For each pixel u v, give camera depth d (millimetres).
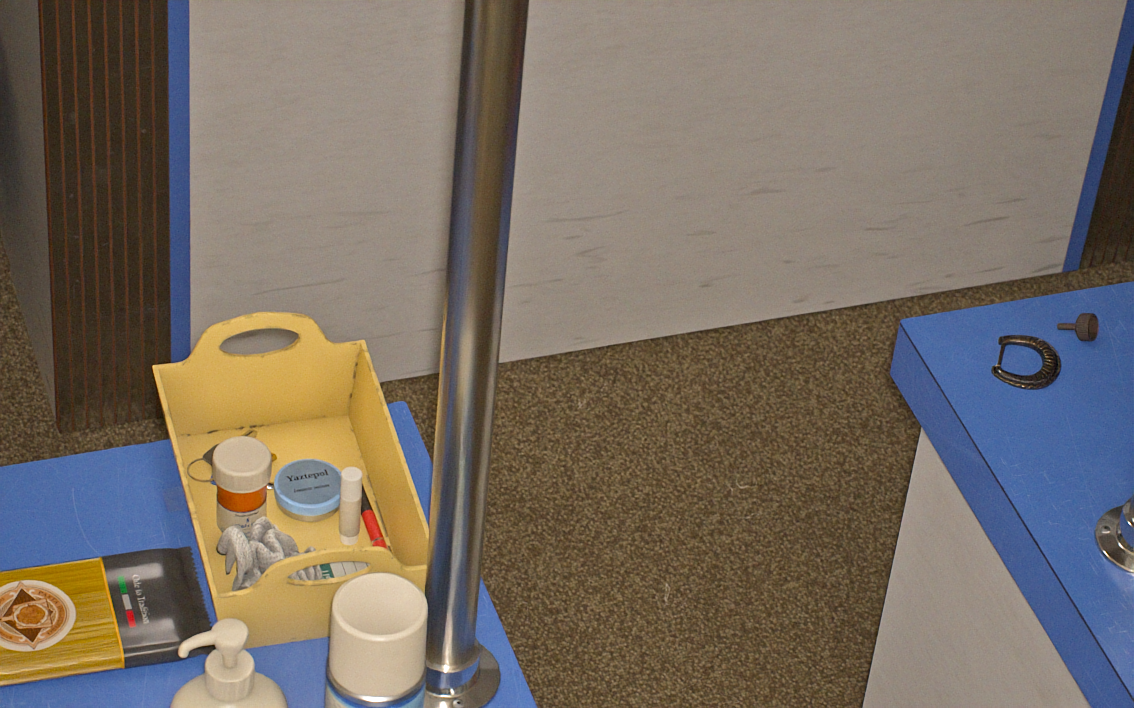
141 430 3696
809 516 3673
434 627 2125
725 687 3452
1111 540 2332
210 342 2303
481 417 1994
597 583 3560
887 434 3794
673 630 3513
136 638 2159
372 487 2312
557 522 3632
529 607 3523
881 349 3916
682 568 3590
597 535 3620
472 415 1990
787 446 3764
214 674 1964
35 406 3713
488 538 3602
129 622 2168
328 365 2344
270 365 2329
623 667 3463
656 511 3659
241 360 2319
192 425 2338
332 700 1992
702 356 3879
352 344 2339
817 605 3561
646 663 3471
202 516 2276
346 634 1943
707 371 3858
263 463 2221
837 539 3647
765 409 3812
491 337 1951
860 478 3730
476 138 1841
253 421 2352
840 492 3709
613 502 3665
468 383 1970
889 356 3907
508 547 3594
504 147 1848
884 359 3902
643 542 3617
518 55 1808
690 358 3874
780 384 3850
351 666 1958
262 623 2166
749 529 3648
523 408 3779
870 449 3771
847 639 3523
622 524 3638
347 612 1952
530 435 3743
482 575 3556
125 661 2151
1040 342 2501
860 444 3777
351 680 1966
